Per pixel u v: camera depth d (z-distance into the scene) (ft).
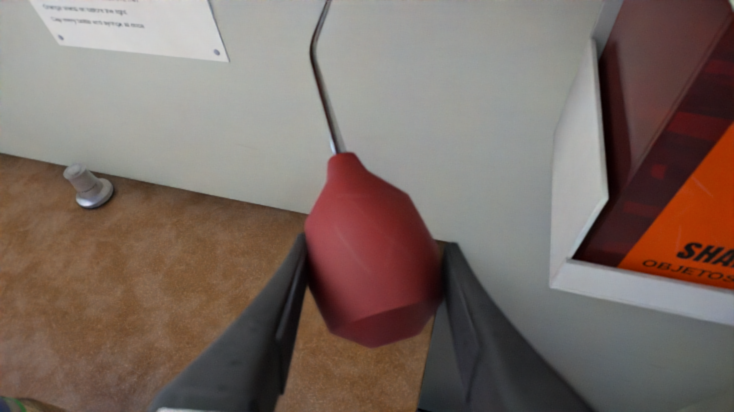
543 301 1.551
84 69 1.253
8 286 1.438
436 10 0.811
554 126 0.941
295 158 1.302
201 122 1.294
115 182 1.704
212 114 1.249
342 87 1.029
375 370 1.177
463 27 0.822
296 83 1.060
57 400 1.189
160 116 1.330
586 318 1.559
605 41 0.754
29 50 1.256
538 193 1.121
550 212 1.165
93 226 1.572
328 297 0.407
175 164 1.532
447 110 0.993
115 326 1.317
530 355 0.306
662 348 1.575
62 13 1.087
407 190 1.269
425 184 1.224
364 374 1.172
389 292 0.388
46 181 1.741
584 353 1.794
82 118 1.469
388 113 1.052
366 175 0.462
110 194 1.648
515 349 0.311
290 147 1.267
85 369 1.239
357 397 1.137
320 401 1.138
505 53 0.840
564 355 1.866
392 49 0.906
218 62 1.079
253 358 0.291
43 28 1.162
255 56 1.029
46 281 1.439
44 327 1.333
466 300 0.375
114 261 1.468
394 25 0.861
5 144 1.810
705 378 1.667
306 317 1.289
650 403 2.025
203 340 1.268
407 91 0.983
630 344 1.620
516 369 0.292
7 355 1.283
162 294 1.375
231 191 1.568
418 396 1.129
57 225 1.589
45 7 1.087
